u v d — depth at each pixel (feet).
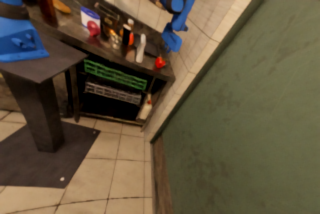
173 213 2.896
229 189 1.854
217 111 2.273
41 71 1.735
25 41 1.775
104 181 3.617
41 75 1.690
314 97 1.387
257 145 1.648
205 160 2.293
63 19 2.898
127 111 4.909
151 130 4.485
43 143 3.328
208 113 2.458
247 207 1.657
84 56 2.351
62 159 3.605
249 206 1.641
